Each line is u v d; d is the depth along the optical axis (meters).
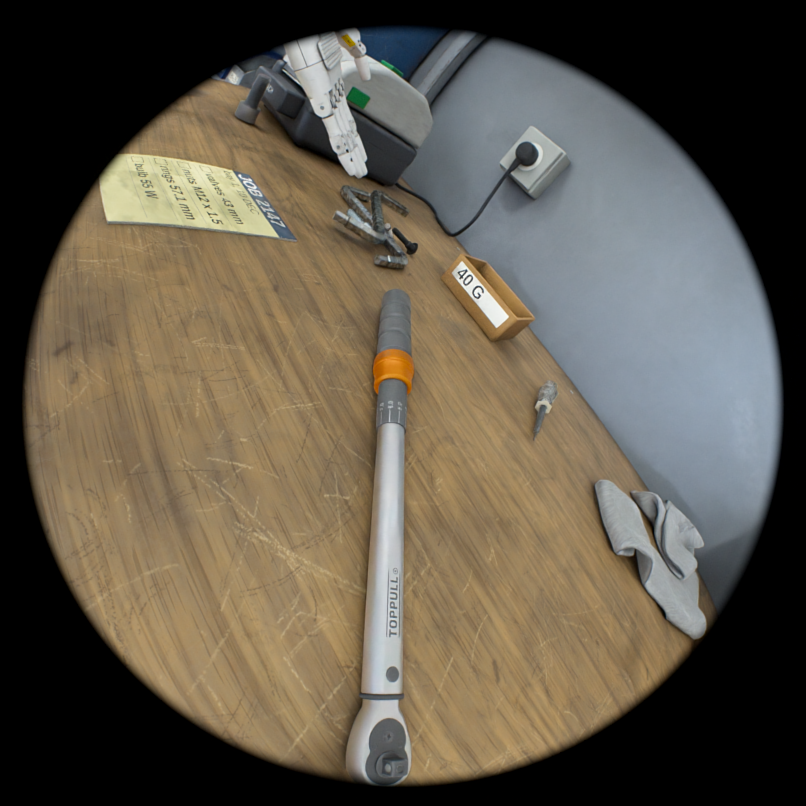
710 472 0.470
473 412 0.300
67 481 0.099
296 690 0.107
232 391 0.164
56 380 0.112
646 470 0.535
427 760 0.114
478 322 0.439
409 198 0.645
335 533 0.154
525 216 0.599
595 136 0.493
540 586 0.220
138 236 0.178
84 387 0.119
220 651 0.101
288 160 0.388
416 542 0.180
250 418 0.161
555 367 0.566
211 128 0.320
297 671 0.112
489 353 0.409
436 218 0.657
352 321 0.265
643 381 0.520
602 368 0.559
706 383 0.461
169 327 0.160
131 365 0.137
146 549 0.105
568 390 0.535
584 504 0.334
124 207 0.180
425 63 0.660
